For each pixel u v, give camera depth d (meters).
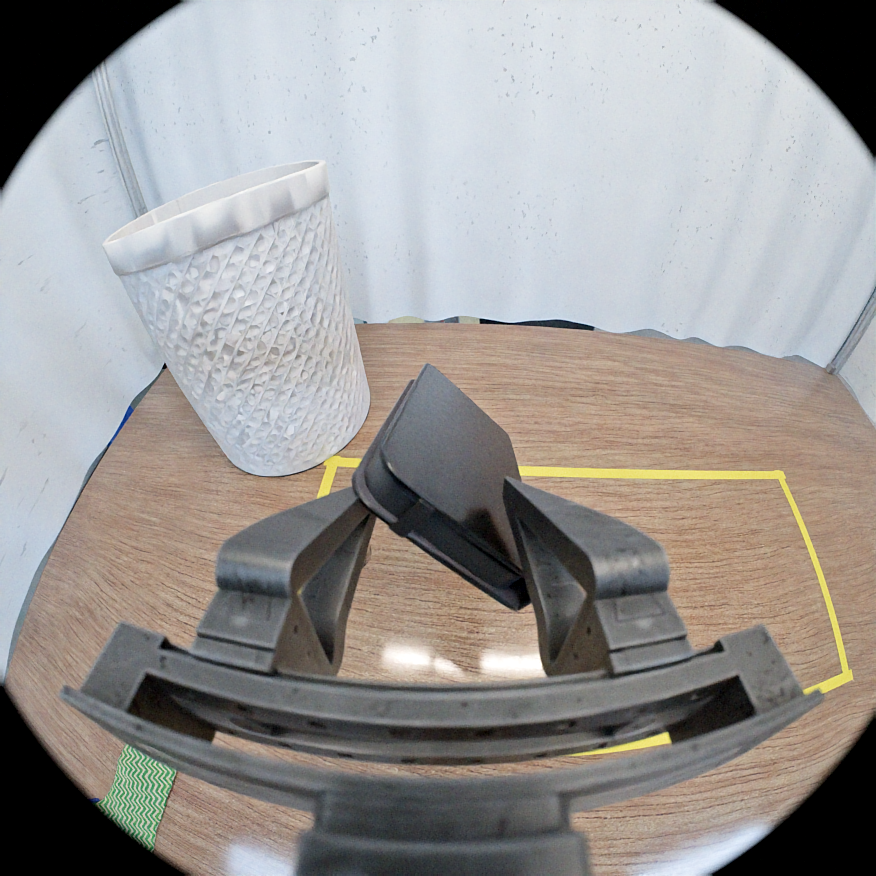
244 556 0.068
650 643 0.058
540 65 0.301
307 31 0.266
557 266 0.547
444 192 0.461
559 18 0.245
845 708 0.170
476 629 0.299
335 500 0.108
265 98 0.334
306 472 0.418
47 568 0.301
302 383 0.341
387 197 0.473
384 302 0.606
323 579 0.105
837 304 0.462
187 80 0.287
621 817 0.172
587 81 0.314
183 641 0.276
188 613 0.296
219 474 0.417
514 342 0.581
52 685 0.202
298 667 0.067
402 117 0.378
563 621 0.096
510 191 0.449
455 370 0.535
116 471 0.420
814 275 0.423
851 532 0.309
